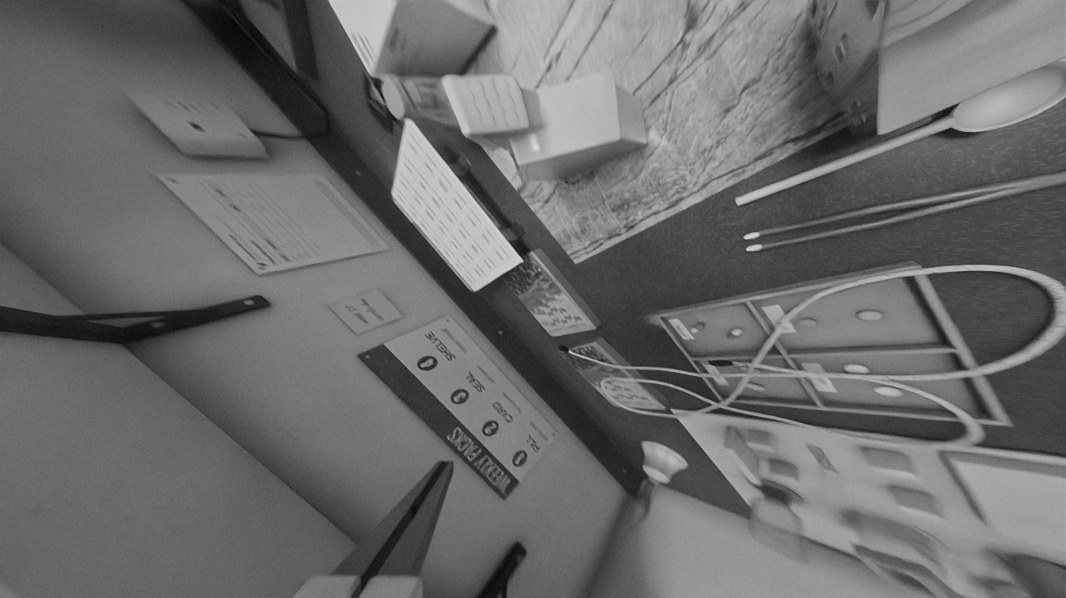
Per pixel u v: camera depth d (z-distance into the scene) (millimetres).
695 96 163
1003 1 61
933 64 76
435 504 102
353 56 324
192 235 318
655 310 284
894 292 161
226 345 301
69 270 258
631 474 576
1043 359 145
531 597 388
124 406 202
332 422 330
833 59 105
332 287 384
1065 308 128
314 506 295
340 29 309
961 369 164
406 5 168
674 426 397
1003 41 71
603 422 541
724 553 407
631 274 274
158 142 331
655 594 398
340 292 388
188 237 315
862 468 244
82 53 320
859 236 158
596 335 374
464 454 402
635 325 316
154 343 272
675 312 255
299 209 392
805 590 335
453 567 348
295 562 211
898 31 62
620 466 566
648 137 190
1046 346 136
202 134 331
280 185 389
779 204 171
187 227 318
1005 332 147
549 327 406
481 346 492
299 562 214
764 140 156
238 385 295
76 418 166
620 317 323
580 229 277
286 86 440
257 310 327
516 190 298
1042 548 195
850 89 109
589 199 249
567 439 529
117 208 290
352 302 390
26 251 248
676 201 205
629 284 284
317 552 240
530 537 418
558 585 417
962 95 85
